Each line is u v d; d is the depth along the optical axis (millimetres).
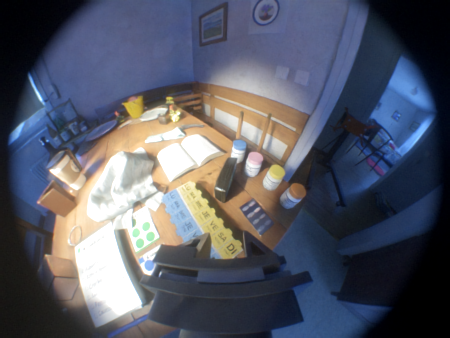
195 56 1002
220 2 417
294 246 782
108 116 849
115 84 720
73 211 192
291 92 570
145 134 498
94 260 122
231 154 383
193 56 1025
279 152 874
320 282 533
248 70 696
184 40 842
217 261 59
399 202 720
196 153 370
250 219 257
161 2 402
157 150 414
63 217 166
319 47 307
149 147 426
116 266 131
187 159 350
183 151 379
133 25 446
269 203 288
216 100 1085
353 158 1788
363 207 980
